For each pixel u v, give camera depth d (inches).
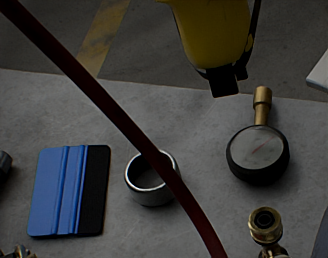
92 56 85.41
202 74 25.20
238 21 24.49
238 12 24.48
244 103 33.85
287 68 80.77
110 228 31.53
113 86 35.38
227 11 24.14
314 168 31.66
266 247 27.95
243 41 24.72
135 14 87.80
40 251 31.43
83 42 86.68
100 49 85.78
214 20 23.99
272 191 31.37
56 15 89.47
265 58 81.87
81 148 33.47
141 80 82.68
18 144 34.42
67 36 87.51
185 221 31.22
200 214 28.79
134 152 33.32
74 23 88.40
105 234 31.42
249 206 31.16
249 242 30.33
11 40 88.40
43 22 89.17
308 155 32.02
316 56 81.06
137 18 87.44
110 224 31.63
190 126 33.62
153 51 84.56
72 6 89.86
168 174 27.86
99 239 31.34
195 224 28.91
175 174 28.04
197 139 33.21
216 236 29.11
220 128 33.34
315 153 32.02
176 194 28.34
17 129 34.86
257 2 25.43
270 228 26.84
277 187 31.44
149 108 34.44
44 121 34.89
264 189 31.47
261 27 84.18
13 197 32.98
